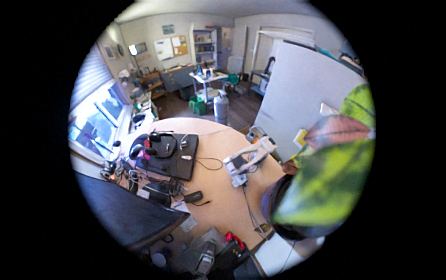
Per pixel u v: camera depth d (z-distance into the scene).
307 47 0.260
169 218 0.153
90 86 0.257
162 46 1.550
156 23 1.003
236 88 2.427
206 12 1.321
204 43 2.132
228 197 0.340
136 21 0.677
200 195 0.323
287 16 0.831
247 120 1.703
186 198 0.305
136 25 0.750
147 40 1.197
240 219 0.272
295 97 0.490
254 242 0.194
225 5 0.981
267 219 0.172
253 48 2.170
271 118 0.774
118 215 0.065
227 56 3.551
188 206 0.304
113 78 0.600
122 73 0.753
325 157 0.055
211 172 0.417
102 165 0.275
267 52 1.934
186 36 1.704
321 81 0.290
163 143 0.460
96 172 0.212
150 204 0.204
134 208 0.126
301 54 0.306
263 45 1.878
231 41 2.477
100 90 0.380
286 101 0.568
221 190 0.361
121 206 0.100
